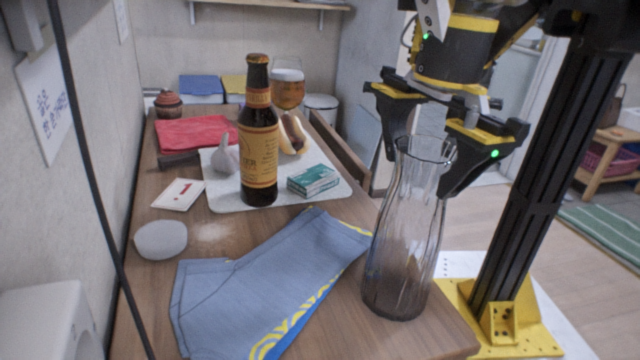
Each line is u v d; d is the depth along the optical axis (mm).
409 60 527
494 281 785
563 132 615
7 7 232
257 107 523
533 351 791
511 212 735
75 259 327
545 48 2193
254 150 543
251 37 2238
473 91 301
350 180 708
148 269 469
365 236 539
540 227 726
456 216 2079
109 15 591
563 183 674
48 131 286
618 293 1665
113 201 496
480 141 281
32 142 260
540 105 2254
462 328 433
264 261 478
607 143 2198
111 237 228
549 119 642
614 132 2174
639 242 2010
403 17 1706
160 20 2045
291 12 2241
